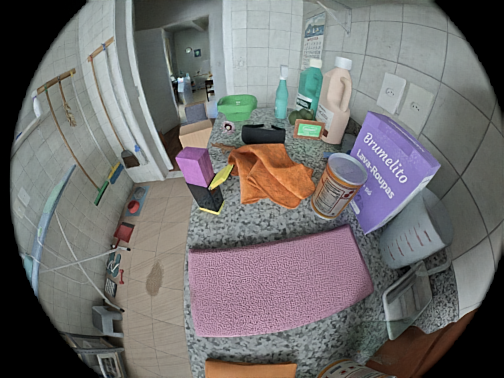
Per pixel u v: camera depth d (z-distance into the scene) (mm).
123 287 642
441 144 133
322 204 243
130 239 971
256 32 608
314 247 214
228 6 414
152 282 762
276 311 149
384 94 268
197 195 231
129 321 442
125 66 556
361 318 125
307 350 104
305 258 203
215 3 934
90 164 705
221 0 905
